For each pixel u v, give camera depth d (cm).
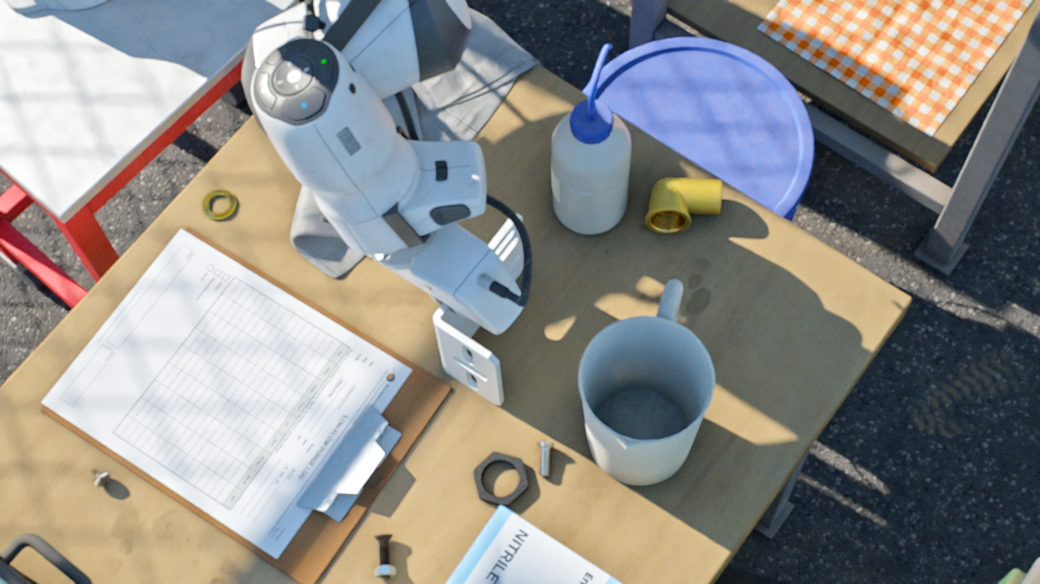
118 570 143.0
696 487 144.2
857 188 240.8
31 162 158.3
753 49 231.8
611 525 143.0
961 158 242.3
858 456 223.5
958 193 216.7
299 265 154.8
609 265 153.6
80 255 166.5
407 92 161.3
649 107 205.6
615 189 147.5
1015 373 227.7
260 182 158.8
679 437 131.2
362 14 120.5
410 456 146.4
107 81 161.9
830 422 225.7
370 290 153.5
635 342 138.6
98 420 148.6
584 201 147.8
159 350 151.3
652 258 153.7
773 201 199.3
